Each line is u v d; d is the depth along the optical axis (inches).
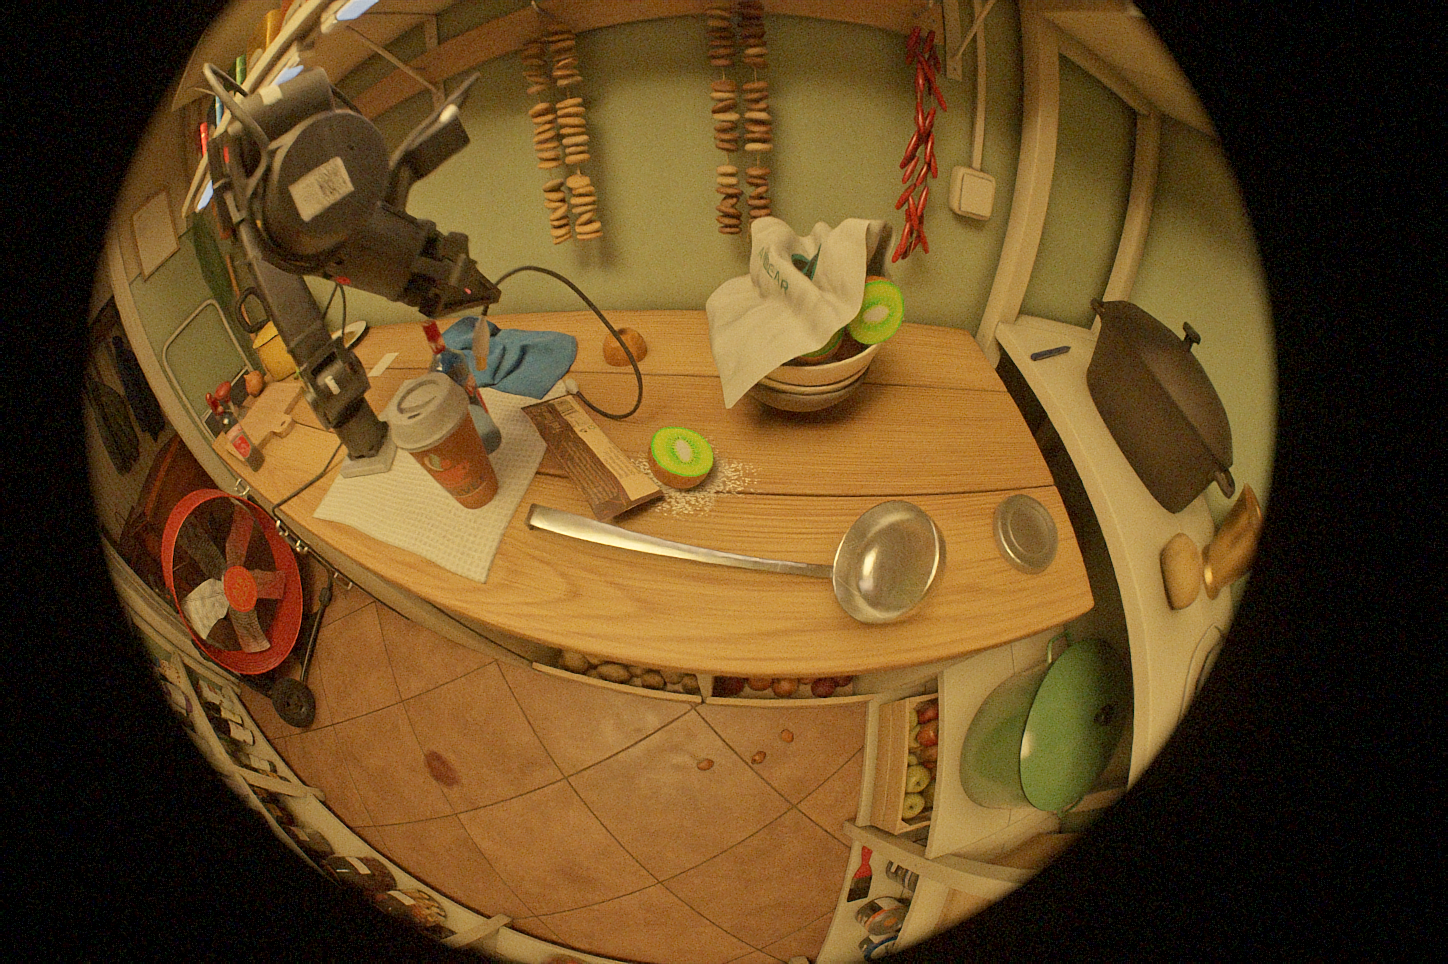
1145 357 6.95
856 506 11.99
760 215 16.29
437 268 7.33
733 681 28.74
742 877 13.64
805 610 9.56
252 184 2.79
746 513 12.31
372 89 12.76
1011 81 9.24
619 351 18.32
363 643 32.45
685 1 10.62
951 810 7.93
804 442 14.38
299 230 3.48
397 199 7.20
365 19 6.62
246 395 34.05
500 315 24.34
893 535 9.96
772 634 9.14
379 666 30.50
